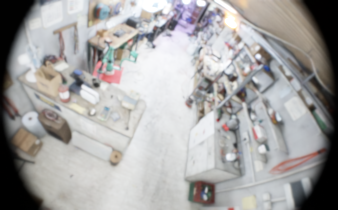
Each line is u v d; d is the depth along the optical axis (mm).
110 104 1439
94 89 1461
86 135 1673
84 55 2044
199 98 3611
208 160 1782
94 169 1721
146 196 1793
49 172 1417
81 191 1477
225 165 1648
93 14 1875
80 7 1539
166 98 3267
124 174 1862
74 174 1560
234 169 1667
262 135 1502
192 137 2653
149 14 3869
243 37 3325
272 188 1173
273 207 1049
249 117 1838
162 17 4739
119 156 1728
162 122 2771
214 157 1686
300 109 1250
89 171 1674
